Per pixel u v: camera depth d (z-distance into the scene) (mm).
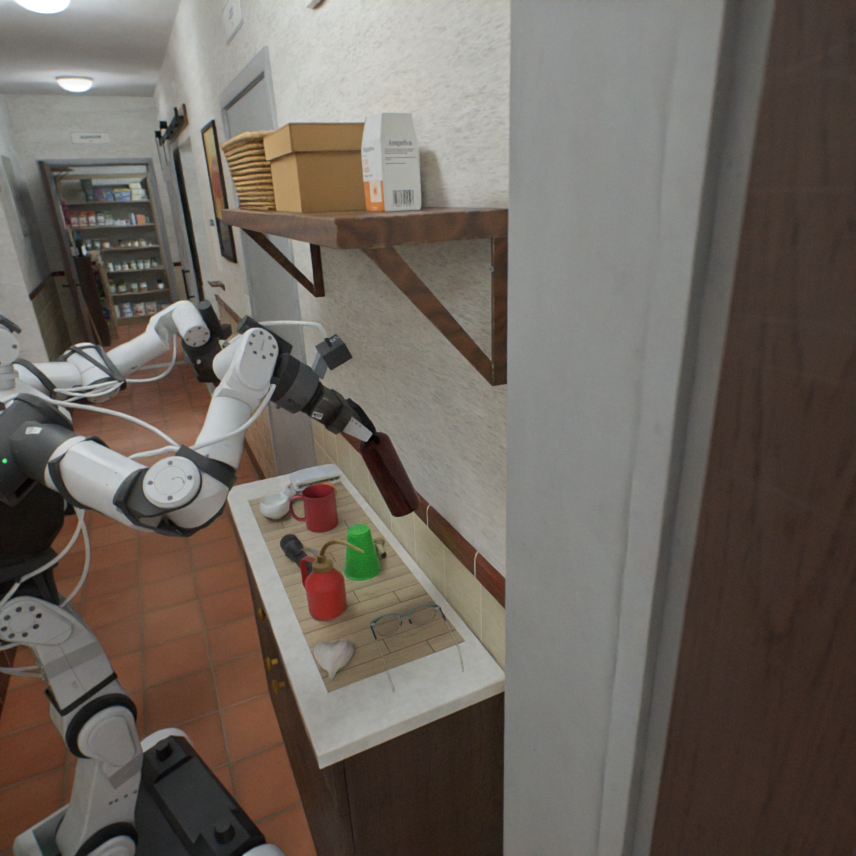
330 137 897
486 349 917
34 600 1142
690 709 351
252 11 1777
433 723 1007
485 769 1108
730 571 305
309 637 1152
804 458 259
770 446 271
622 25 352
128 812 1430
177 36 3361
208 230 3842
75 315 6060
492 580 1017
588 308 428
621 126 368
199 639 2489
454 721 1028
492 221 776
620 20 352
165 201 6085
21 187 5193
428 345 1108
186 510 875
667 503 383
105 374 1439
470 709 1036
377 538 1409
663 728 445
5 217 4231
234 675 2294
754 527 288
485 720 1063
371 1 1040
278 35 1585
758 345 265
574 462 480
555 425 493
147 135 5840
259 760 1945
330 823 1119
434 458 1189
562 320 458
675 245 334
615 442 430
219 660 2372
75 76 4646
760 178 249
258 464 3790
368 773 979
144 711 2149
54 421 935
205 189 3573
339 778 957
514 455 563
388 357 1312
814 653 275
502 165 784
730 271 319
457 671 1059
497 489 974
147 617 2633
